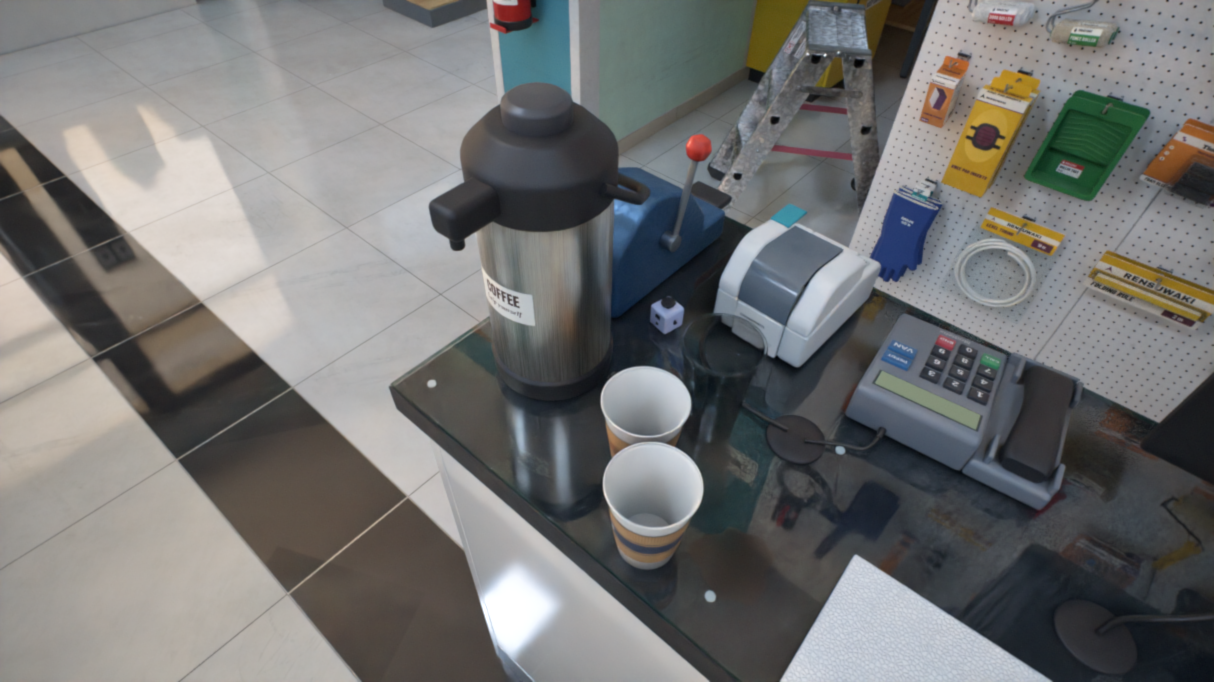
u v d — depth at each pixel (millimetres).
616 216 820
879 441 777
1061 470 692
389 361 2207
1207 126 1451
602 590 790
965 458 715
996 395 790
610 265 712
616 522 595
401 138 3189
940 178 1915
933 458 742
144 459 1931
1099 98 1543
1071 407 781
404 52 3844
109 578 1689
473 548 1128
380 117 3323
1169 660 616
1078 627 619
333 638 1596
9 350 2210
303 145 3127
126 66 3639
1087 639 612
